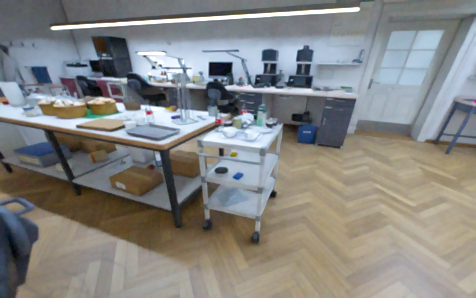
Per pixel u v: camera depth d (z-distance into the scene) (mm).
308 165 2631
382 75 3605
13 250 616
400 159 2848
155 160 2146
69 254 1361
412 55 3343
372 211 1816
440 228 1638
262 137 1311
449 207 1886
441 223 1690
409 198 2005
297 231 1583
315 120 4005
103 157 2223
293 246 1451
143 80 3561
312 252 1407
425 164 2714
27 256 717
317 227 1626
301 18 3336
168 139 1248
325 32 3309
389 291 1172
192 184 1838
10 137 2584
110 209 1783
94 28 4841
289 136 3688
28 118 1646
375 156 2929
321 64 3534
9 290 506
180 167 1935
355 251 1421
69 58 5207
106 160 2253
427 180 2331
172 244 1450
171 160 1935
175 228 1591
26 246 636
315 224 1656
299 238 1519
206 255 1372
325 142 3159
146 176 1748
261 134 1364
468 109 2798
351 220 1706
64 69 5159
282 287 1183
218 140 1246
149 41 4490
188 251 1398
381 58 3487
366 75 3364
